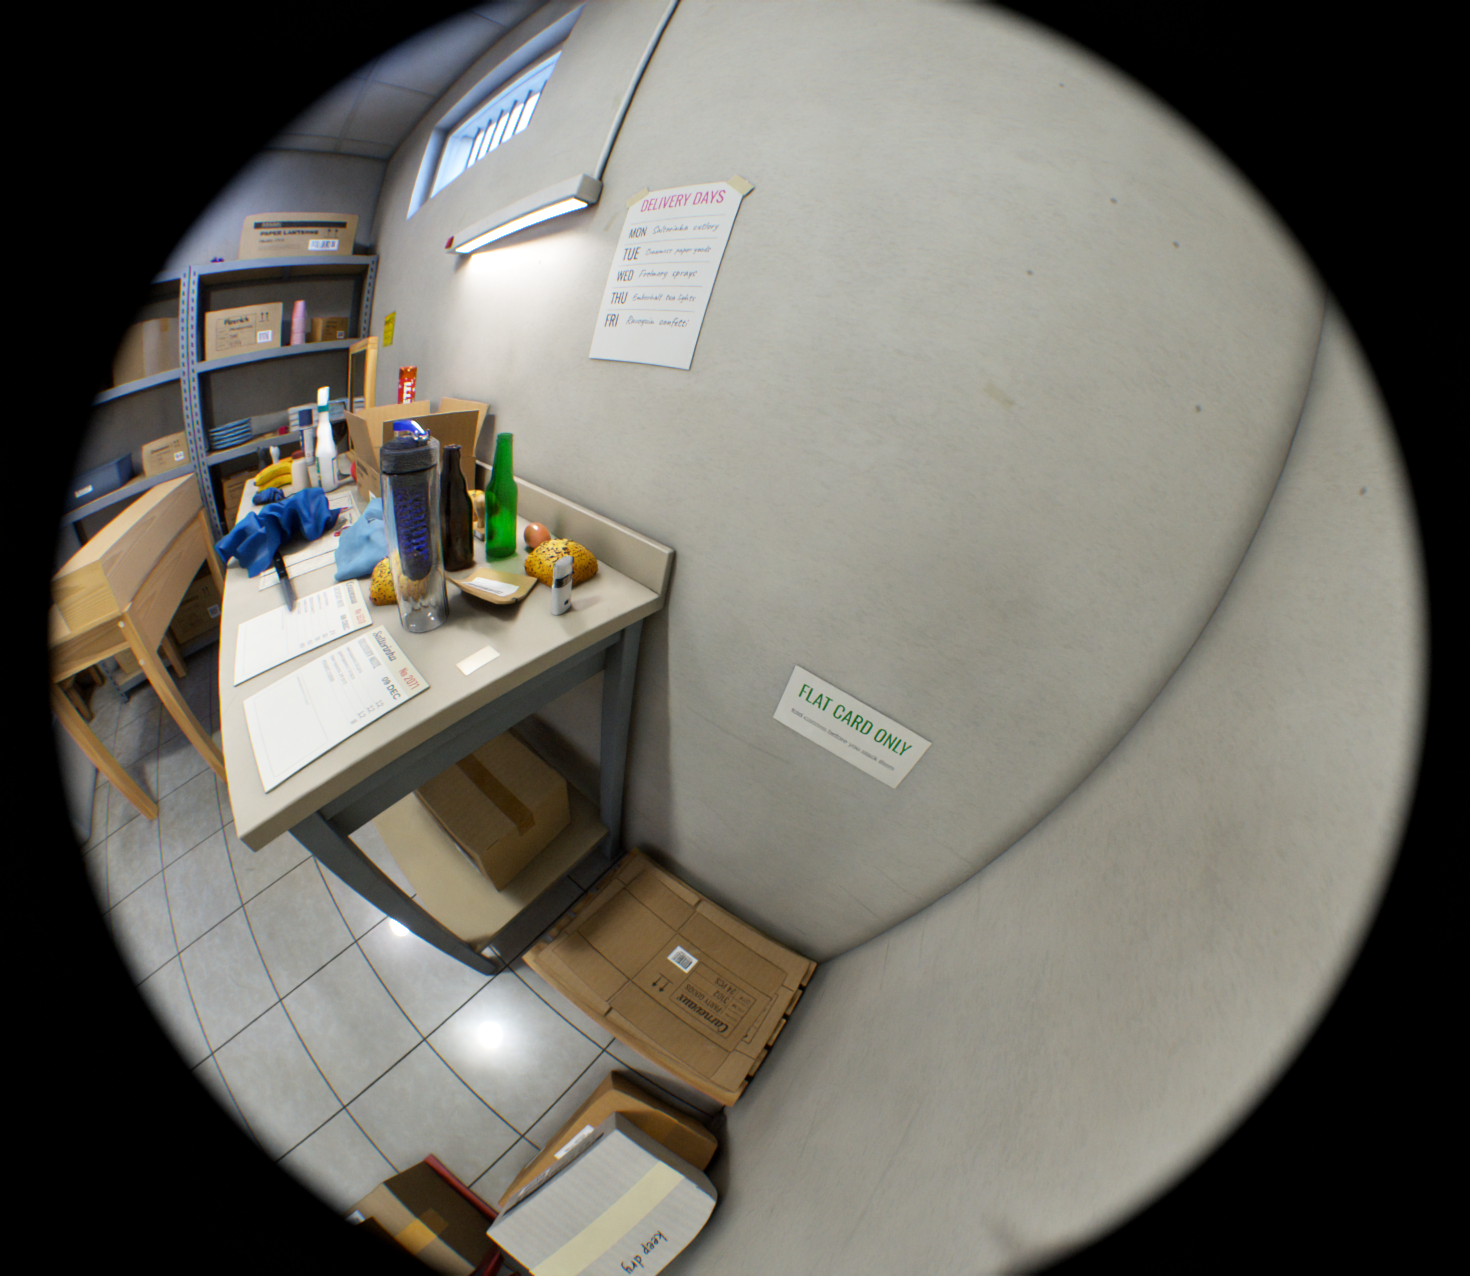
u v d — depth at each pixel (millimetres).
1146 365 187
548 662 440
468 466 673
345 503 580
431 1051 435
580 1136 322
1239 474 164
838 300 322
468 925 613
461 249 483
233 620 257
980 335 271
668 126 252
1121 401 221
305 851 634
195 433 445
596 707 842
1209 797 164
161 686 327
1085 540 300
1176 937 126
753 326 380
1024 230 185
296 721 227
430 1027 483
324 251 521
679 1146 350
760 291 354
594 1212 156
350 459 786
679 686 676
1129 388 210
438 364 725
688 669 649
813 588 488
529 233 436
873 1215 107
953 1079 218
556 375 548
